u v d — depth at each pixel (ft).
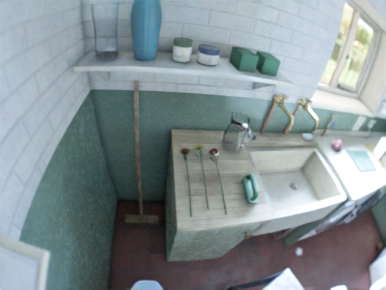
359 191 2.620
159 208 5.284
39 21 1.272
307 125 3.861
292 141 3.724
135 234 4.554
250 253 4.307
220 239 2.784
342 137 4.099
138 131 3.352
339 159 3.372
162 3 2.224
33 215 1.314
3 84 0.974
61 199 1.932
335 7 2.112
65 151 2.117
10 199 1.027
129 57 2.367
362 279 2.509
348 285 2.652
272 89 3.200
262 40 2.610
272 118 3.650
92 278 2.497
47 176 1.661
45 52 1.497
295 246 4.374
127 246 4.250
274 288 1.559
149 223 4.640
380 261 2.248
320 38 2.532
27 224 1.190
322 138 3.945
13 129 1.137
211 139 3.523
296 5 2.206
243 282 3.644
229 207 2.422
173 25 2.436
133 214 5.023
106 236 3.811
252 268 3.949
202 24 2.445
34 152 1.444
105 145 3.834
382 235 3.594
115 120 3.434
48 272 1.290
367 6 2.045
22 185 1.219
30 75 1.314
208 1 2.232
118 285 3.383
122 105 3.236
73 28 2.007
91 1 2.088
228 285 3.597
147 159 4.186
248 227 2.520
